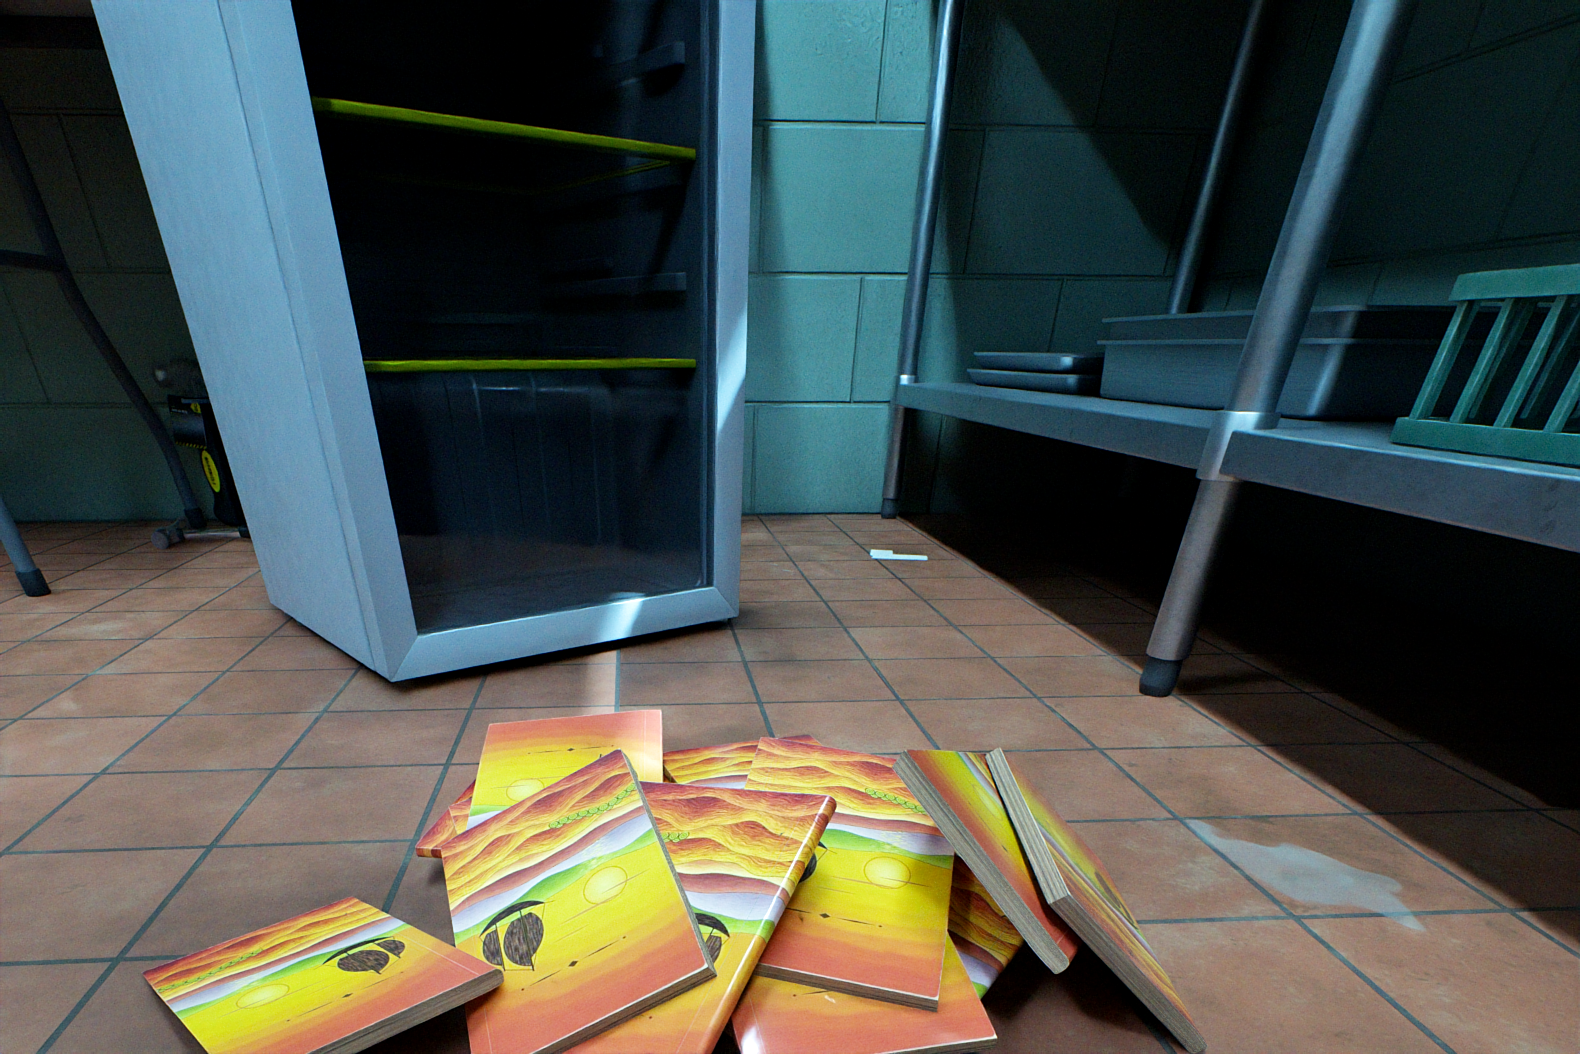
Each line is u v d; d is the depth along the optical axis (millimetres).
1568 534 490
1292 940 540
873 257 1623
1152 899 579
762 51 1443
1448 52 1158
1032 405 1134
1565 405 522
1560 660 1031
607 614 1007
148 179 893
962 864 509
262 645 1063
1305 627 1146
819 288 1647
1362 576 1335
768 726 840
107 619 1164
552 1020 417
